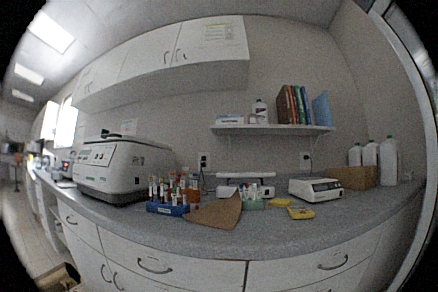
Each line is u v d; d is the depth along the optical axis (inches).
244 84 33.49
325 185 16.61
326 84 33.83
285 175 31.82
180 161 36.09
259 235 9.94
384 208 7.06
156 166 21.97
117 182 13.31
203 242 9.04
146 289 9.90
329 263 8.20
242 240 9.32
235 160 34.52
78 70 53.11
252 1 33.02
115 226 9.63
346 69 33.34
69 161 21.38
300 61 35.70
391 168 12.85
